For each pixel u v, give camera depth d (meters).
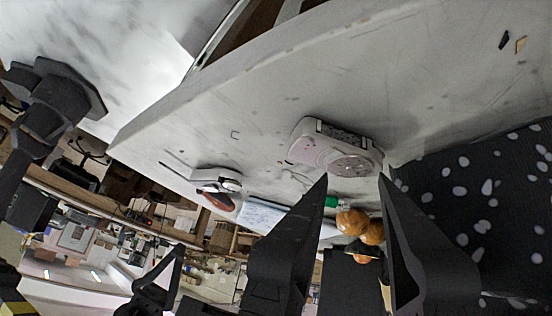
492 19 0.055
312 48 0.091
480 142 0.089
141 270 5.863
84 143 2.392
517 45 0.057
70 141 2.351
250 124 0.153
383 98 0.106
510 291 0.061
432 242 0.068
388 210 0.099
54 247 4.437
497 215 0.074
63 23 0.244
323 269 0.489
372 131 0.131
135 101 0.402
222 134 0.172
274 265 0.074
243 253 4.722
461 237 0.085
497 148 0.082
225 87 0.124
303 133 0.120
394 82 0.095
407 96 0.100
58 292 2.735
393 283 0.088
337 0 0.098
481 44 0.064
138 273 5.875
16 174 0.293
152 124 0.179
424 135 0.121
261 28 0.472
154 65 0.308
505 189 0.074
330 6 0.098
